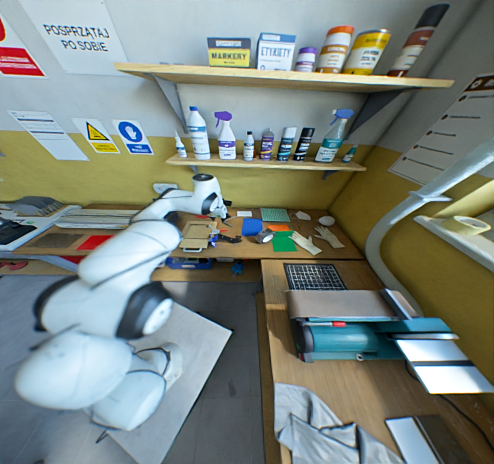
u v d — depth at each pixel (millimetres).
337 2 519
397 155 777
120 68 465
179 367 593
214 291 1514
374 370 523
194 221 1124
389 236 803
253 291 1529
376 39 485
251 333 1243
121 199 1286
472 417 449
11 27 560
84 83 687
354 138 883
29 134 864
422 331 431
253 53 614
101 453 795
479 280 498
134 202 1316
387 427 429
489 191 516
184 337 677
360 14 538
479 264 499
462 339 530
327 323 463
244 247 962
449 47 593
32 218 1155
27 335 1178
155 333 685
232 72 472
